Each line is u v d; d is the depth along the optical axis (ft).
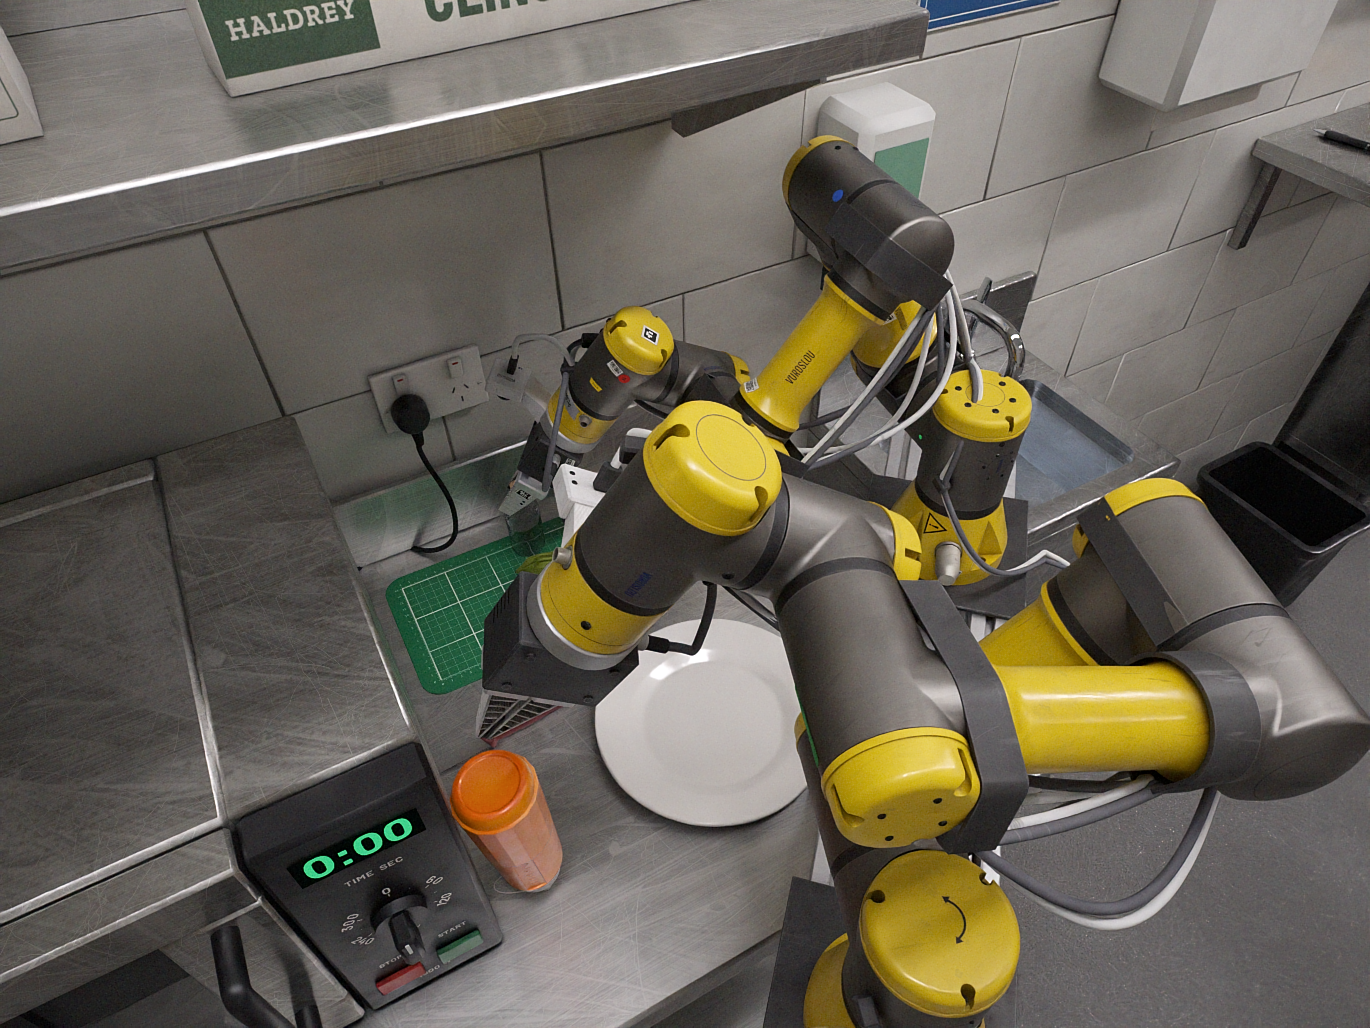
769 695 2.998
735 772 2.805
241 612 2.085
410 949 1.956
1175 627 1.534
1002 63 3.495
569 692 1.713
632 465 1.360
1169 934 5.309
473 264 2.940
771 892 2.572
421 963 2.266
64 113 1.715
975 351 4.506
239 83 1.748
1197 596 1.531
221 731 1.868
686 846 2.668
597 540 1.414
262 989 1.982
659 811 2.662
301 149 1.611
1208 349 5.885
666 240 3.250
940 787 1.152
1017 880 1.314
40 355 2.478
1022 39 3.469
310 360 2.875
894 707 1.208
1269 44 3.558
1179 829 5.753
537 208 2.925
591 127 1.849
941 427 2.825
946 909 1.724
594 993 2.392
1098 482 3.910
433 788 1.817
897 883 1.759
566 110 1.801
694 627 3.138
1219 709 1.345
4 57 1.558
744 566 1.388
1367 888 5.483
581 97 1.799
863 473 4.028
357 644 2.018
